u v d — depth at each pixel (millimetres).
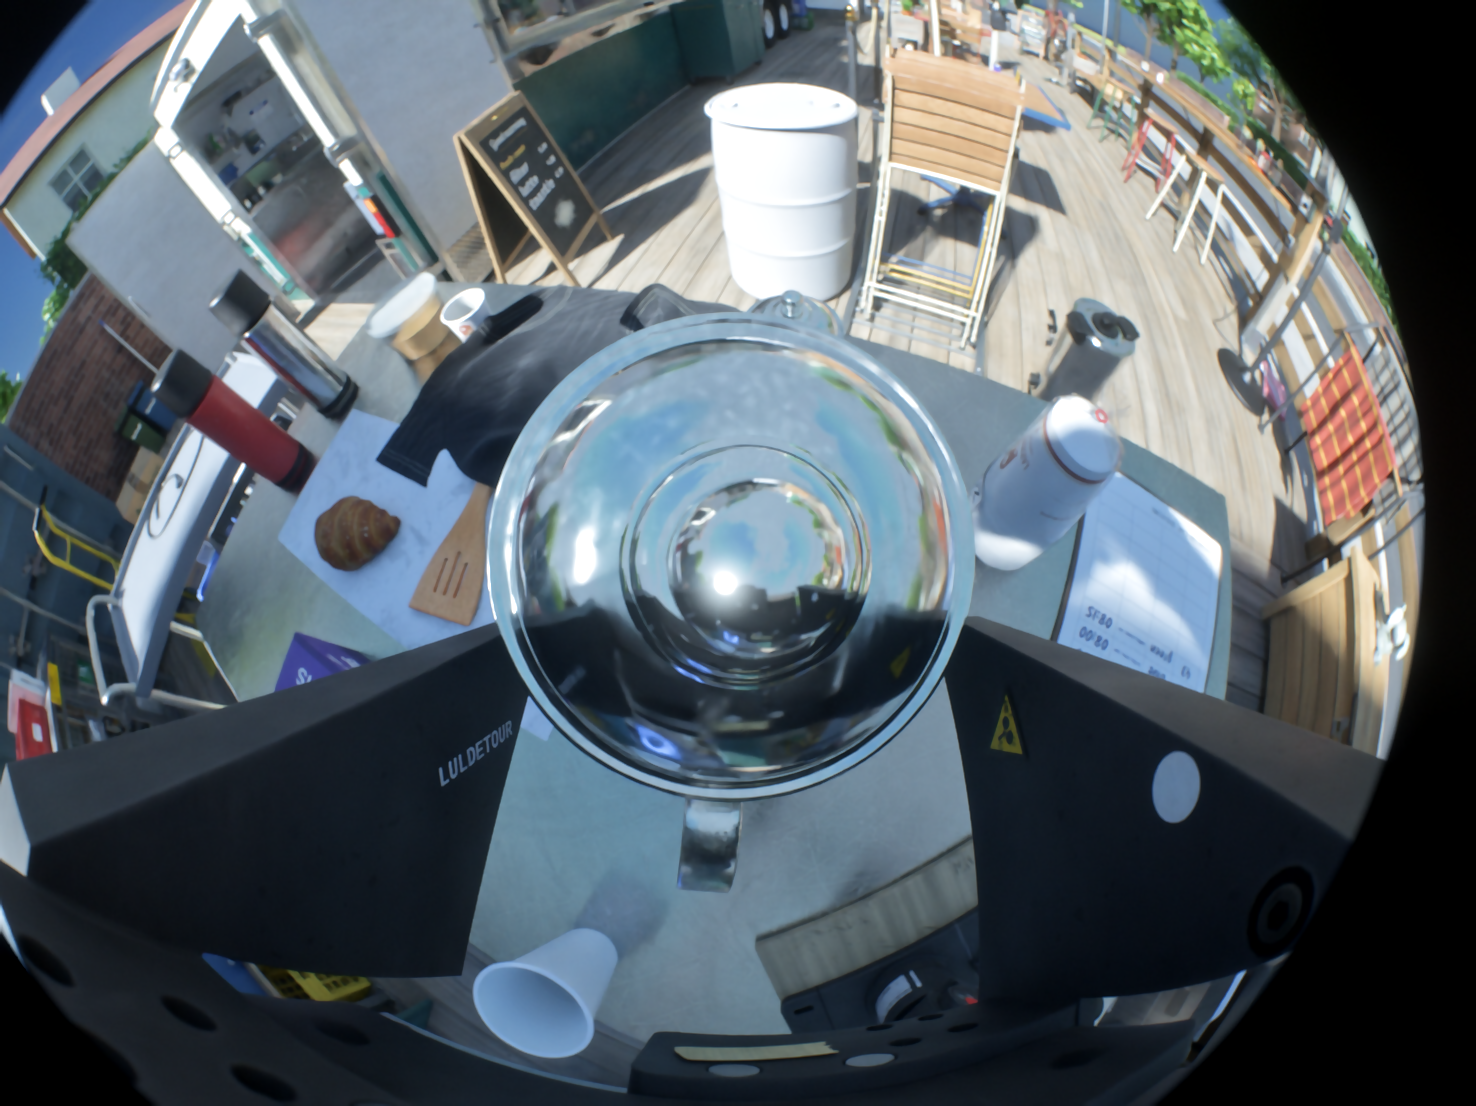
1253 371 868
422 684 60
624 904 292
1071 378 1016
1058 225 1574
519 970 229
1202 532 269
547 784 344
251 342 447
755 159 1093
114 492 2550
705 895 285
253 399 740
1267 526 762
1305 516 643
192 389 382
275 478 548
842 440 63
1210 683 217
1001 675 61
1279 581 667
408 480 505
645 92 2600
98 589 1267
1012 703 56
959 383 407
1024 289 1447
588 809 330
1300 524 655
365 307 2379
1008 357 1342
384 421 560
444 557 445
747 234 1377
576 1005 222
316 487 547
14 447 633
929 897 235
